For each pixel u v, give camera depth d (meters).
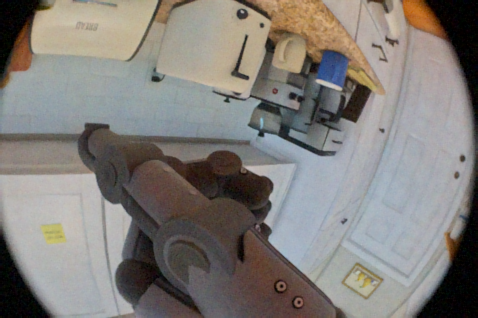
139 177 0.057
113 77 0.698
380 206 1.528
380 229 1.508
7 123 0.444
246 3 0.359
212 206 0.059
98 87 0.673
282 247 1.211
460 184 0.940
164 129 0.930
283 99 0.694
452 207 0.977
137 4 0.403
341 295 1.678
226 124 1.145
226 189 0.093
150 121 0.872
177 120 0.954
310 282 0.050
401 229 1.352
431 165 1.184
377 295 1.389
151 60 0.762
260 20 0.396
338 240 1.616
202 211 0.055
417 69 1.220
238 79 0.434
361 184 1.312
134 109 0.805
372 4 0.482
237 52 0.400
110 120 0.755
